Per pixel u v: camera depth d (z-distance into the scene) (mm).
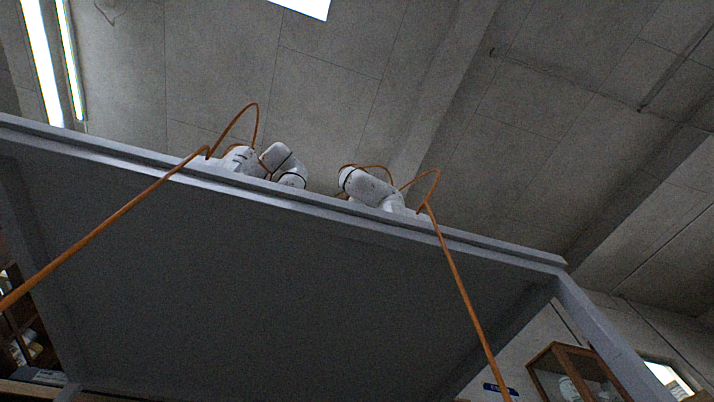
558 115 2640
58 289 664
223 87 2581
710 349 3493
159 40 2398
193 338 758
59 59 2471
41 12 2230
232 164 602
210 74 2527
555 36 2318
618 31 2290
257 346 770
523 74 2469
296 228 561
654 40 2316
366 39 2360
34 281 233
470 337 728
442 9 2242
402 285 637
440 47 2313
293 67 2482
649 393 388
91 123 2782
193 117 2728
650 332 3404
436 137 2775
